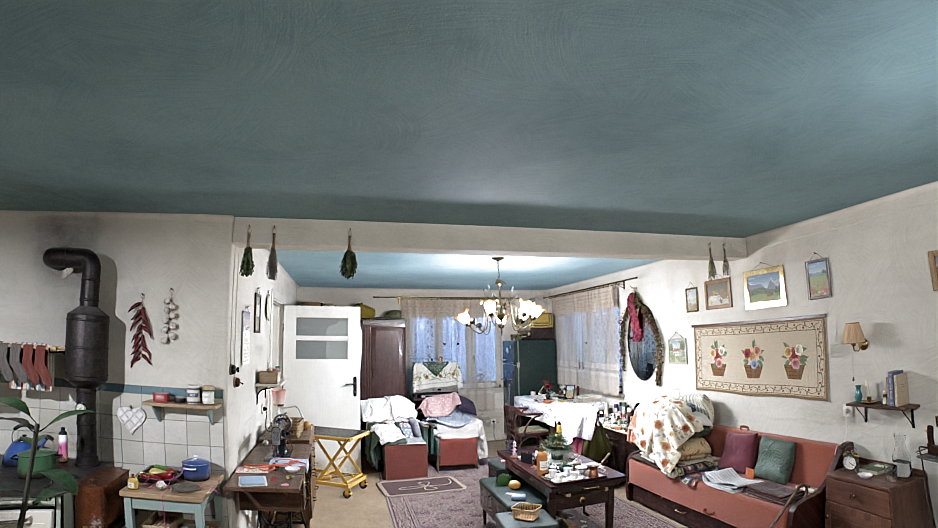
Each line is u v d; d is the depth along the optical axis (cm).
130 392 257.5
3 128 143.3
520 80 142.1
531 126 175.0
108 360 258.2
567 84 144.2
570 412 485.8
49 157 175.6
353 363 565.4
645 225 337.3
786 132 171.2
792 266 335.7
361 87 144.3
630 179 235.4
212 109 151.5
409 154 201.1
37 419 237.2
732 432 364.4
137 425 253.6
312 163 207.8
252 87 139.6
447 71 136.7
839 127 161.8
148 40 108.3
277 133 174.8
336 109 158.2
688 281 463.2
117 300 266.5
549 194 261.1
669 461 364.0
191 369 271.1
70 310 256.7
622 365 574.5
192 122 159.7
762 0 96.9
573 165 216.1
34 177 197.8
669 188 249.6
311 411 538.4
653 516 373.4
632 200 273.1
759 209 291.6
